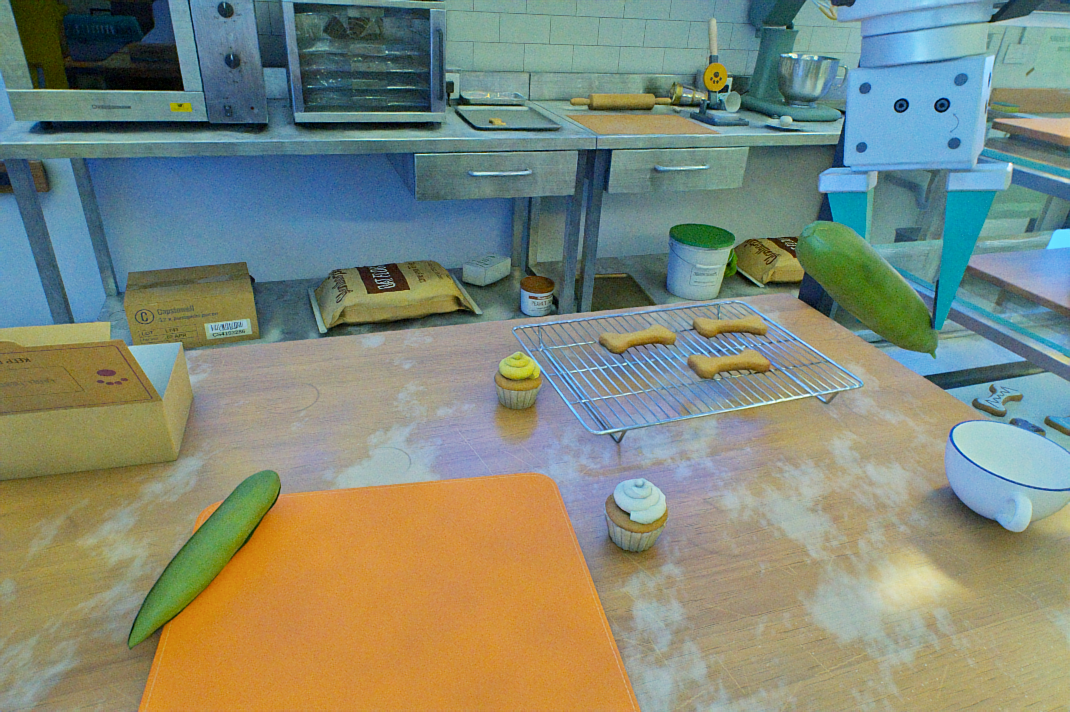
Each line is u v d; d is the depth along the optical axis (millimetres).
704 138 2316
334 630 514
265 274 2753
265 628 512
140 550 576
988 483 632
